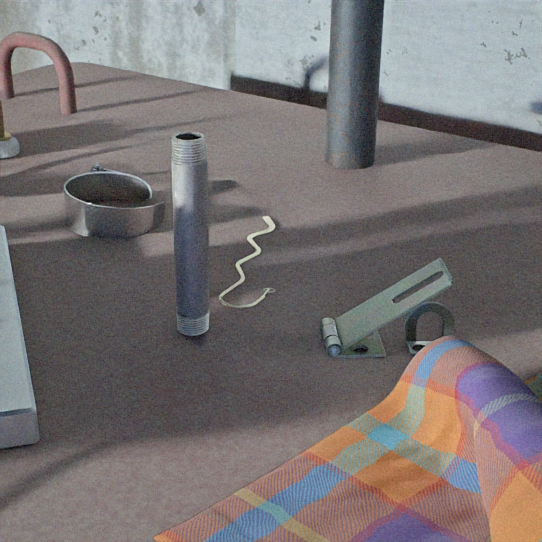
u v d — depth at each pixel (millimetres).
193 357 434
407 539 322
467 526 329
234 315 470
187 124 744
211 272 512
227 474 359
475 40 877
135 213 546
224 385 413
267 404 401
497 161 679
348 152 654
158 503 343
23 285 495
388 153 690
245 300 484
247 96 817
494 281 508
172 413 394
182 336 450
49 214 579
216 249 538
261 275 510
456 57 893
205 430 384
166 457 368
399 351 441
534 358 438
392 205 601
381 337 453
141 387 411
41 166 654
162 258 526
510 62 866
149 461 365
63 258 524
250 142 707
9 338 412
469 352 375
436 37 896
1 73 788
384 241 552
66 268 513
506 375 349
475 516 334
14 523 333
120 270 512
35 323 459
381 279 508
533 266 525
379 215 586
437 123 927
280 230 563
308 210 592
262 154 684
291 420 391
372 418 388
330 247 543
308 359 434
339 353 434
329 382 417
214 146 698
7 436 367
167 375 420
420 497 345
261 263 523
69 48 1162
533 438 306
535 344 449
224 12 1020
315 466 360
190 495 348
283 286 498
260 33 1003
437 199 612
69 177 636
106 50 1130
